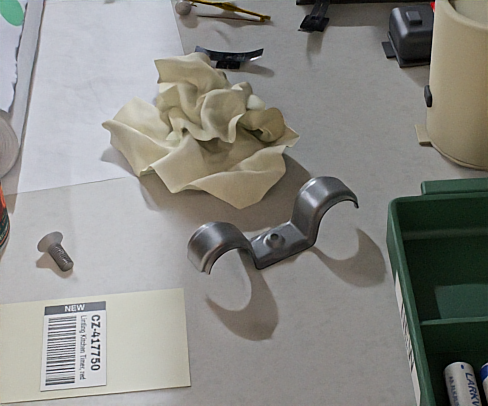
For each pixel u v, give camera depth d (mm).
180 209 645
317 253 614
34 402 545
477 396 517
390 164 668
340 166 668
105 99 727
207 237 588
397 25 739
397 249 572
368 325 574
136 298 593
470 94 628
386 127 694
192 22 792
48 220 643
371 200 644
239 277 603
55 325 580
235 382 549
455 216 608
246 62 752
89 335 574
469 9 623
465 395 515
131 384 550
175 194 655
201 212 643
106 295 596
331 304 585
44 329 579
